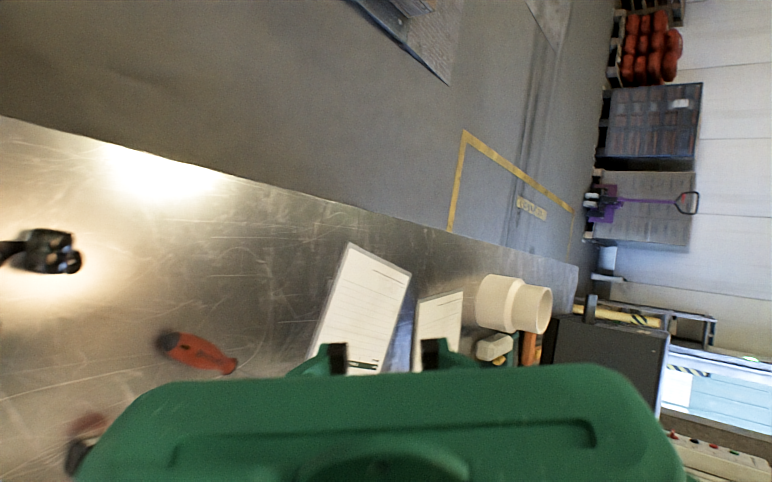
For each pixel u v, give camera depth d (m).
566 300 1.491
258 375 0.452
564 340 1.263
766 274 5.568
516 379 0.180
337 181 1.859
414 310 0.690
